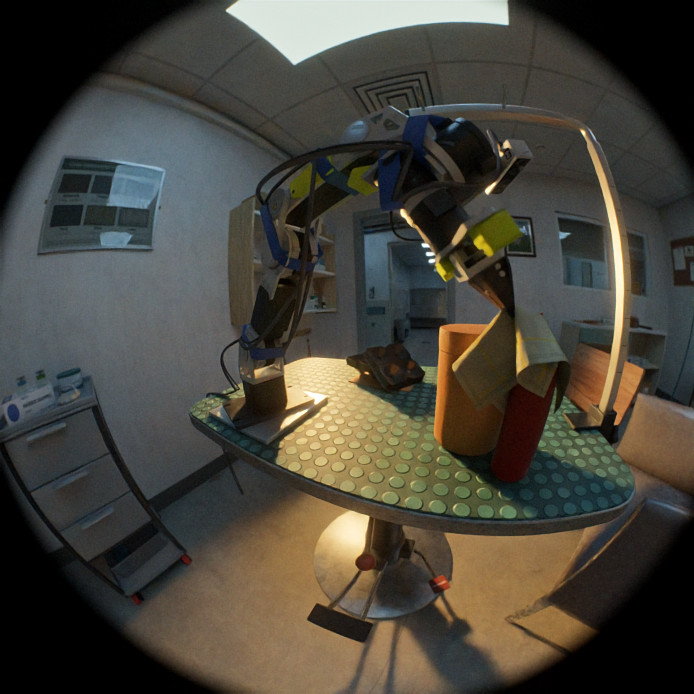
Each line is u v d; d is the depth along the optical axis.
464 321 2.020
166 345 0.827
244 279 1.098
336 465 0.267
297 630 0.259
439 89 0.689
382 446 0.307
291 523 0.783
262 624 0.253
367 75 0.635
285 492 0.989
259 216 1.079
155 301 0.754
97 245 0.410
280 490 1.000
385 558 0.502
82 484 0.174
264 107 0.812
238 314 1.168
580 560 0.144
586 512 0.098
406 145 0.141
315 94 0.780
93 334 0.460
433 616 0.302
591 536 0.186
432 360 3.564
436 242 0.180
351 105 0.916
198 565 0.421
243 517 0.769
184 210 0.801
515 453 0.186
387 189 0.174
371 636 0.251
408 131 0.135
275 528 0.739
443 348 0.277
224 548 0.559
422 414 0.395
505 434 0.201
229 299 1.186
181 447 0.858
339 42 0.360
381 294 3.665
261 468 0.277
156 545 0.376
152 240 0.672
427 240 0.189
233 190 1.065
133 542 0.317
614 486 0.100
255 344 0.281
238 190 1.100
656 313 0.861
